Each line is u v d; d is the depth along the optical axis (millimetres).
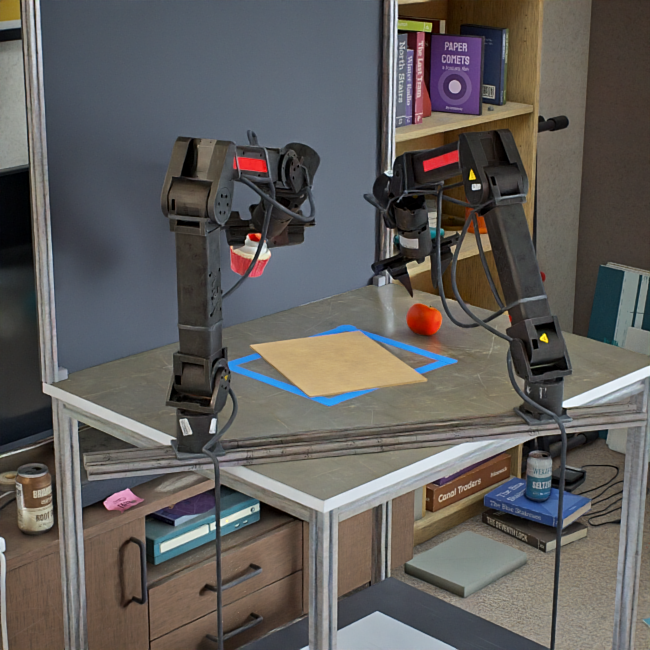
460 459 2455
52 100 2553
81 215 2648
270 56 2870
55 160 2584
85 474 3050
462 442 2418
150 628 3151
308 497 2241
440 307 3072
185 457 2301
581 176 4768
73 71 2569
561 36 4533
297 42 2910
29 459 3265
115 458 2321
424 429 2439
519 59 3973
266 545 3355
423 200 2740
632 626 2950
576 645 3585
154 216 2762
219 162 2208
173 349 2829
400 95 3672
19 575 2868
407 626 2983
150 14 2654
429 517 4048
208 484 3173
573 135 4689
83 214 2650
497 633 3179
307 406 2566
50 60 2532
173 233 2802
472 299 4259
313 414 2533
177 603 3192
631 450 2838
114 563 3038
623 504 2876
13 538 2915
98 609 3033
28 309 3069
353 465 2339
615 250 4745
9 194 2975
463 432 2413
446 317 3013
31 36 2473
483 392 2631
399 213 2737
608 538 4108
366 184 3133
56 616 2957
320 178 3036
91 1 2563
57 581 2940
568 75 4601
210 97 2791
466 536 4046
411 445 2397
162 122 2726
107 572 3029
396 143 4063
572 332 4925
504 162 2521
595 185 4741
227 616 3314
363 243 3166
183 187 2215
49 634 2954
